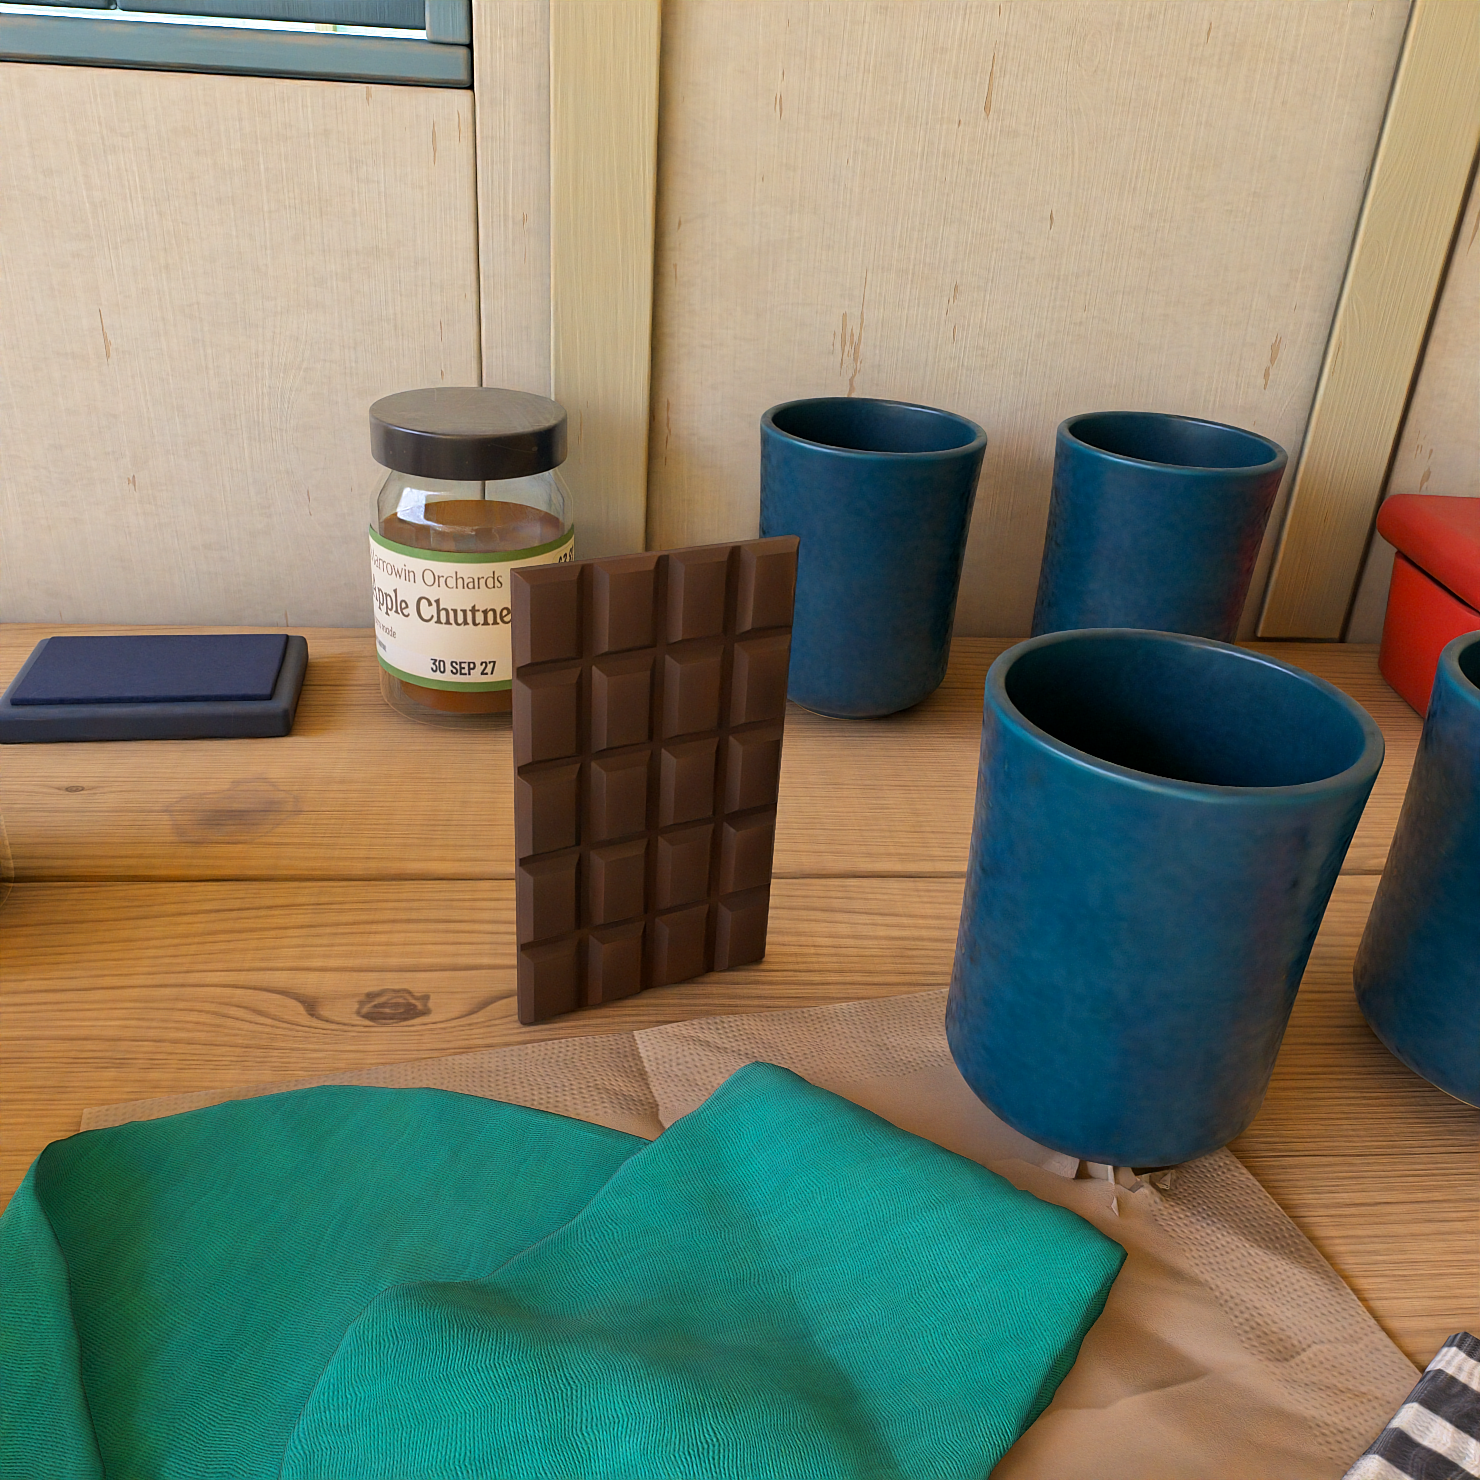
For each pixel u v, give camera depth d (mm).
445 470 442
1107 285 532
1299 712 301
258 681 478
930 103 496
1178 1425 254
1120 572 477
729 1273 270
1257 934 267
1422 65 499
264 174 485
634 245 501
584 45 469
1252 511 467
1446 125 510
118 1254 270
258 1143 299
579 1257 272
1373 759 264
